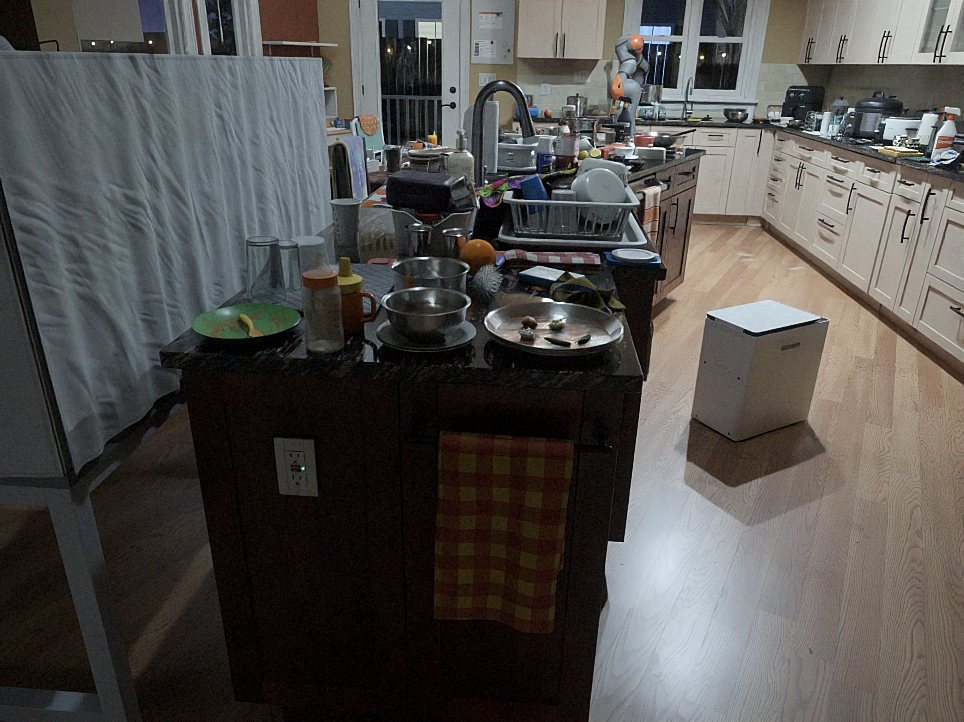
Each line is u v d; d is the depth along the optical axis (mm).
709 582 2019
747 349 2627
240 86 1633
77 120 1060
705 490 2458
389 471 1222
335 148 2986
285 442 1210
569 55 6318
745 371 2654
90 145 1094
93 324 1134
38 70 979
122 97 1165
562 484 1112
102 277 1141
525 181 1873
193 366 1149
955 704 1648
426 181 1705
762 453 2702
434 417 1173
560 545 1152
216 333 1216
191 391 1191
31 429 1056
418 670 1398
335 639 1394
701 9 6459
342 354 1150
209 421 1212
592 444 1169
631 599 1948
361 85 6862
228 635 1402
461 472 1114
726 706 1629
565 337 1209
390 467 1218
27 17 2334
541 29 6262
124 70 1176
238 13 5957
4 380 1026
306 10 6519
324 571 1330
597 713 1604
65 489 1120
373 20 6638
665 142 3999
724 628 1855
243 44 6053
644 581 2017
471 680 1408
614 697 1645
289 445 1211
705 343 2807
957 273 3382
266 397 1184
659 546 2166
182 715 1575
